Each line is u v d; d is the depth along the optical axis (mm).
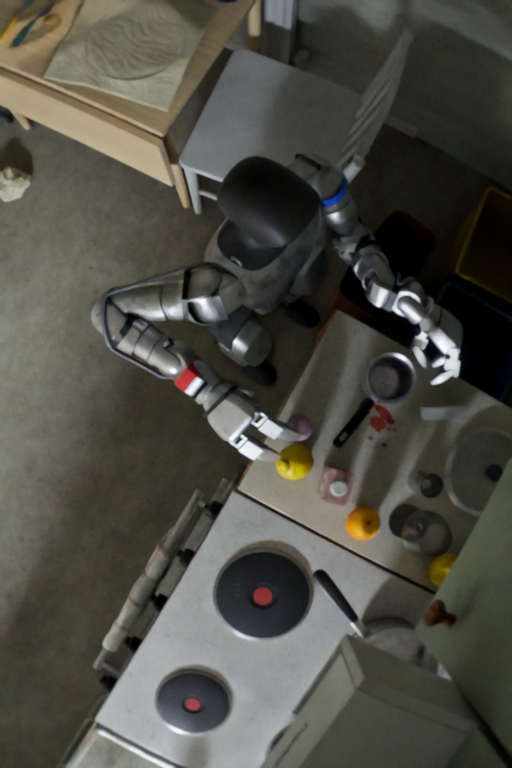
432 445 1246
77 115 1620
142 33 1546
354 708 445
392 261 2201
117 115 1552
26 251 2271
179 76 1527
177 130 2300
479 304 1864
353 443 1254
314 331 2188
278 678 1201
